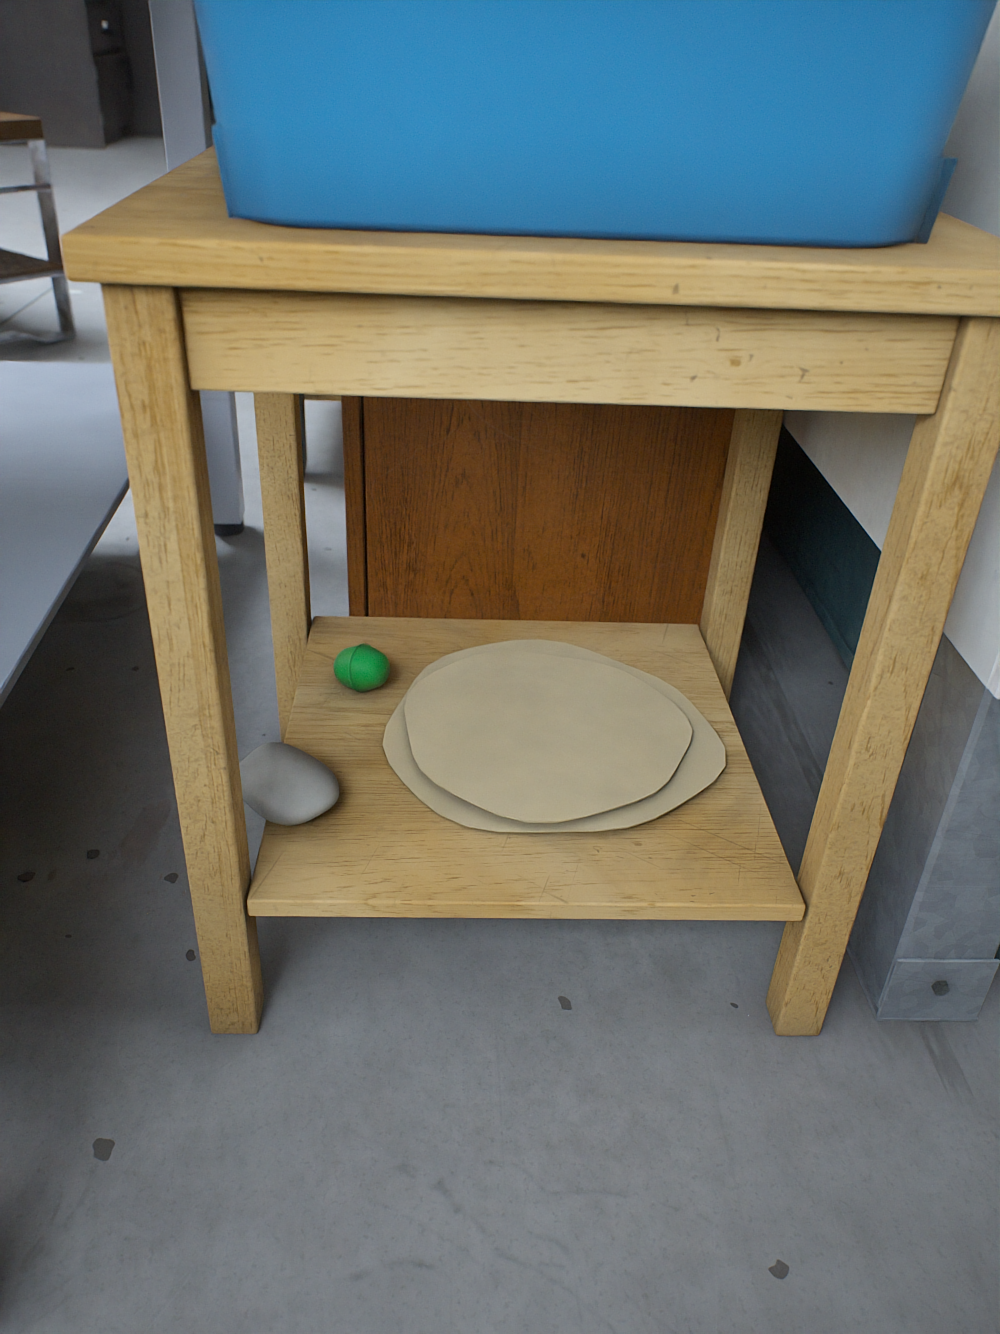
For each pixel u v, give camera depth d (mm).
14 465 1149
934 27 493
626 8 483
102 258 507
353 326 549
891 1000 846
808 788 1115
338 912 757
